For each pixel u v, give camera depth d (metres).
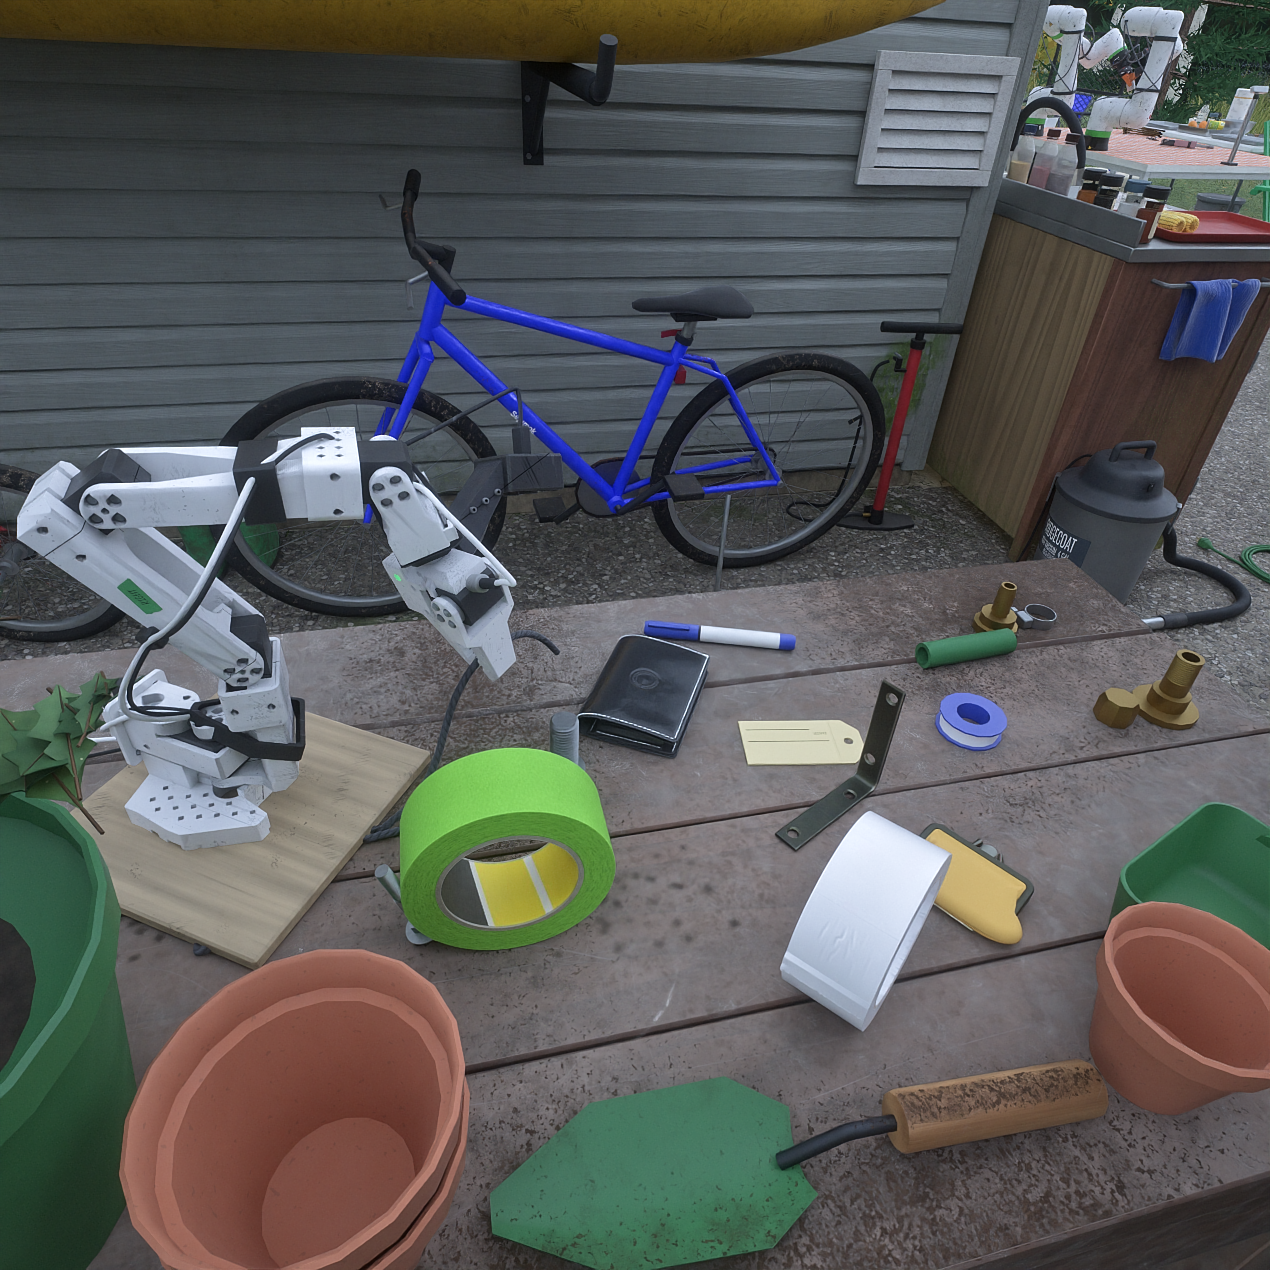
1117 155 4.685
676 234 2.297
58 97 1.830
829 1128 0.439
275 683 0.509
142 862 0.535
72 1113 0.322
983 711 0.690
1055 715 0.711
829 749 0.661
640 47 1.487
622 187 2.197
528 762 0.474
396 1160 0.384
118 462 0.431
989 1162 0.430
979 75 2.232
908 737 0.680
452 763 0.475
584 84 1.388
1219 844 0.572
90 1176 0.351
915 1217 0.408
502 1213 0.390
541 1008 0.483
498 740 0.654
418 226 2.137
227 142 1.953
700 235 2.314
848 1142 0.434
